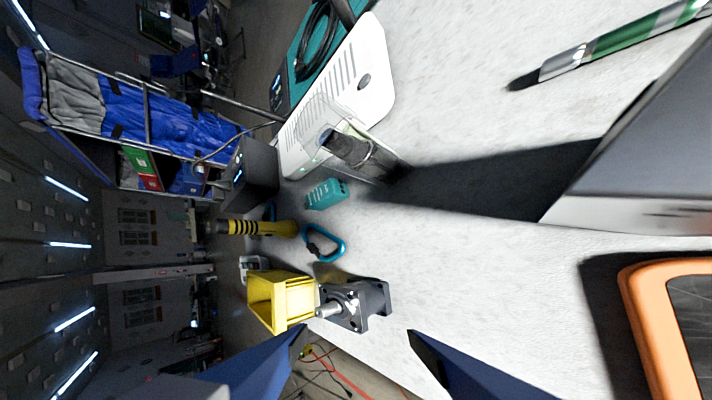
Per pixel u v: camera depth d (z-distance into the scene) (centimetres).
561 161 10.1
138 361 693.6
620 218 5.4
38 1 461.3
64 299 501.4
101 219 757.7
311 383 157.7
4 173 347.6
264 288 37.9
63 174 533.5
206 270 628.9
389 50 17.7
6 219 353.5
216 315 699.9
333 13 48.4
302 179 31.7
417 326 17.0
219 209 512.7
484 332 13.1
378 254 20.0
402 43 16.7
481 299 13.1
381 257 19.7
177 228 934.3
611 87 8.8
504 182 11.9
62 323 487.2
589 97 9.3
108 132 127.3
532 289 11.2
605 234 9.1
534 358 11.3
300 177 30.5
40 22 461.9
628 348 8.8
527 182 11.1
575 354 10.0
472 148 13.1
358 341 23.1
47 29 476.5
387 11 17.6
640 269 7.9
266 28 192.0
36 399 392.4
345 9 16.7
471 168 13.2
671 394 7.5
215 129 173.1
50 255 451.4
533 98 10.7
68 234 537.6
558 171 10.2
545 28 10.2
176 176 256.1
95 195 719.9
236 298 392.5
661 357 7.7
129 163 229.0
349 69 17.9
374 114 17.3
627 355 8.8
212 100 505.9
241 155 34.7
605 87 8.9
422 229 16.1
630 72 8.4
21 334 368.2
